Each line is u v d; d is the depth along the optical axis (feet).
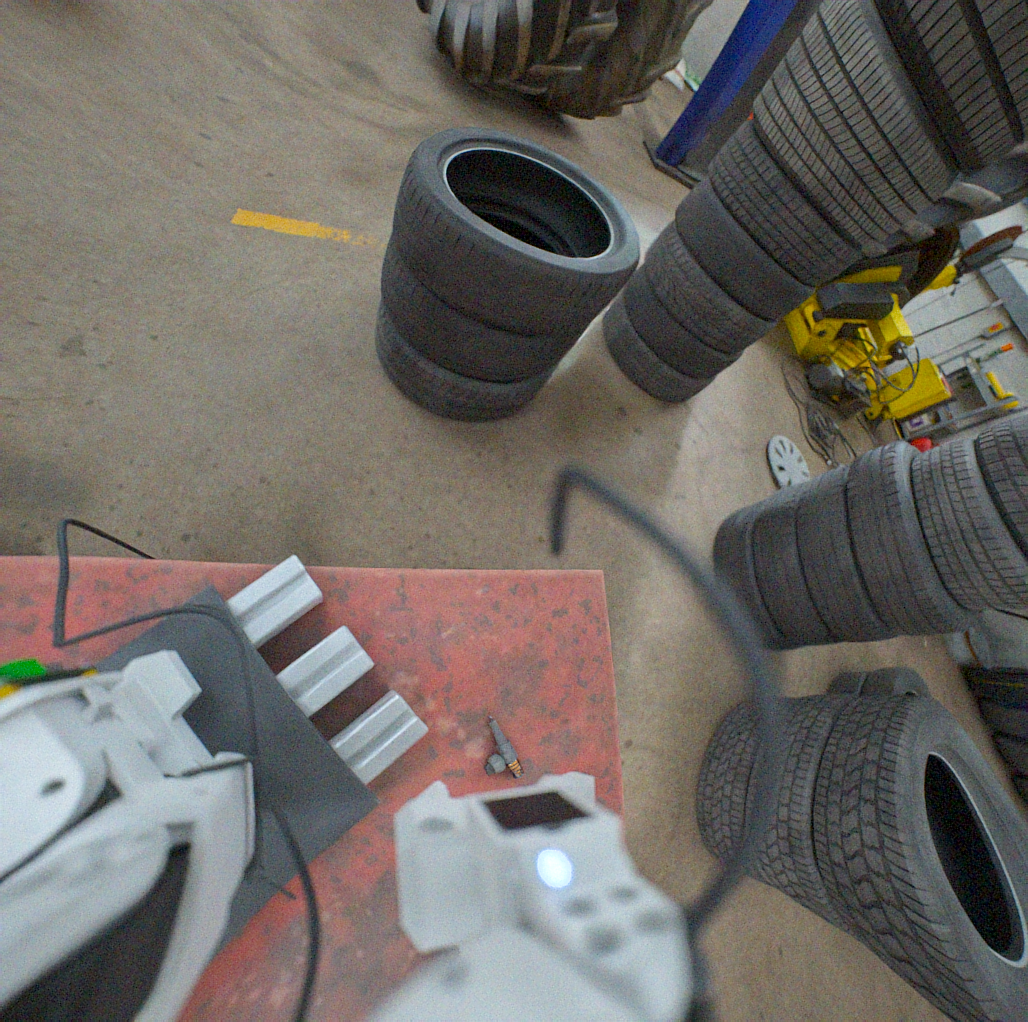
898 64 2.366
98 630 0.531
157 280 3.403
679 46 6.319
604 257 2.996
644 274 4.903
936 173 2.625
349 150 5.041
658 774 4.237
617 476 5.165
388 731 0.763
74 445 2.762
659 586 4.958
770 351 8.279
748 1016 3.787
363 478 3.861
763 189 3.106
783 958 4.188
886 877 2.459
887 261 7.230
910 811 2.502
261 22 5.051
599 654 1.097
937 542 2.956
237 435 3.443
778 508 4.696
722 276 3.959
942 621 3.032
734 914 4.082
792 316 9.036
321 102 5.112
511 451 4.627
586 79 6.669
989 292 10.328
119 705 0.479
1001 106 2.361
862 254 6.511
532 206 3.824
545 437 4.875
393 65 6.182
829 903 2.898
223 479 3.295
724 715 4.851
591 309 3.131
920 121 2.438
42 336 2.874
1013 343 9.837
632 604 4.720
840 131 2.560
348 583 0.891
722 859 3.950
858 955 4.705
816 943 4.465
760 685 0.165
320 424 3.819
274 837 0.584
